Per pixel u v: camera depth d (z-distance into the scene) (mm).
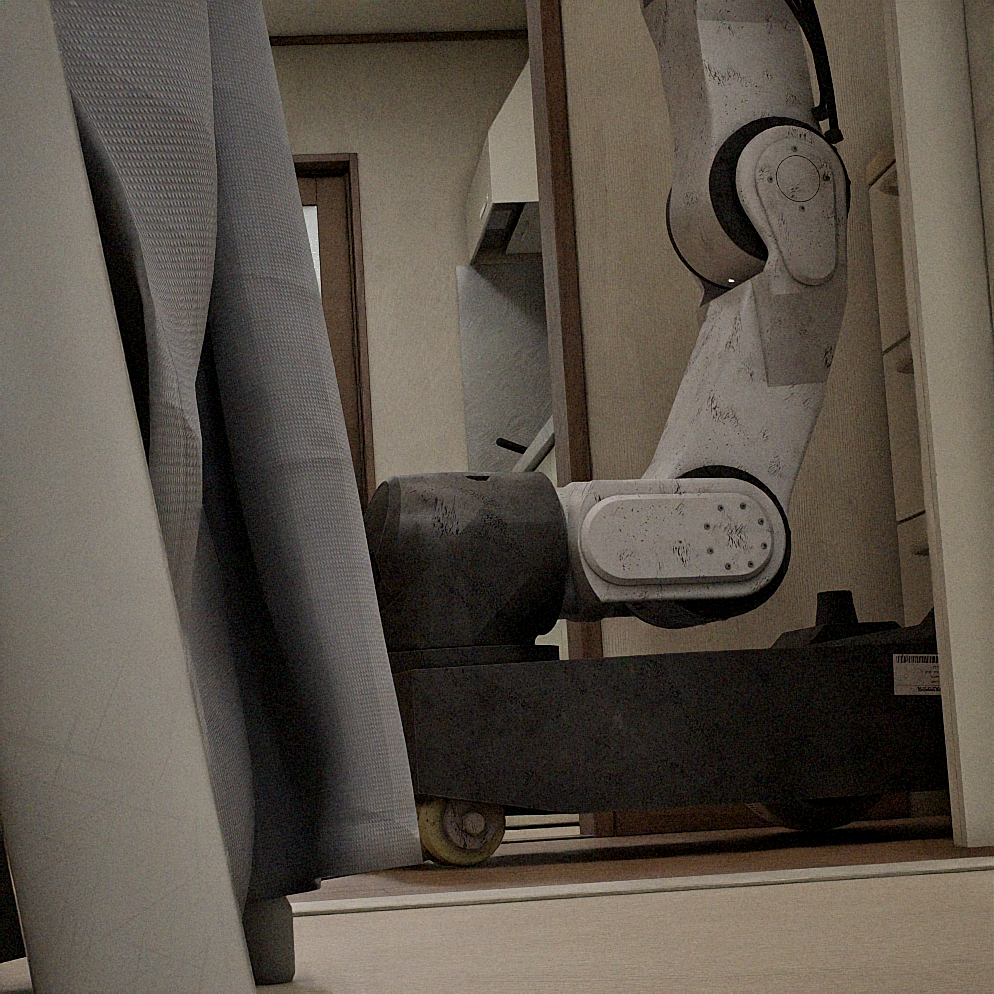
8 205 203
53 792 197
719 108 2229
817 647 1989
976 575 1512
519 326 7079
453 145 7138
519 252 7048
